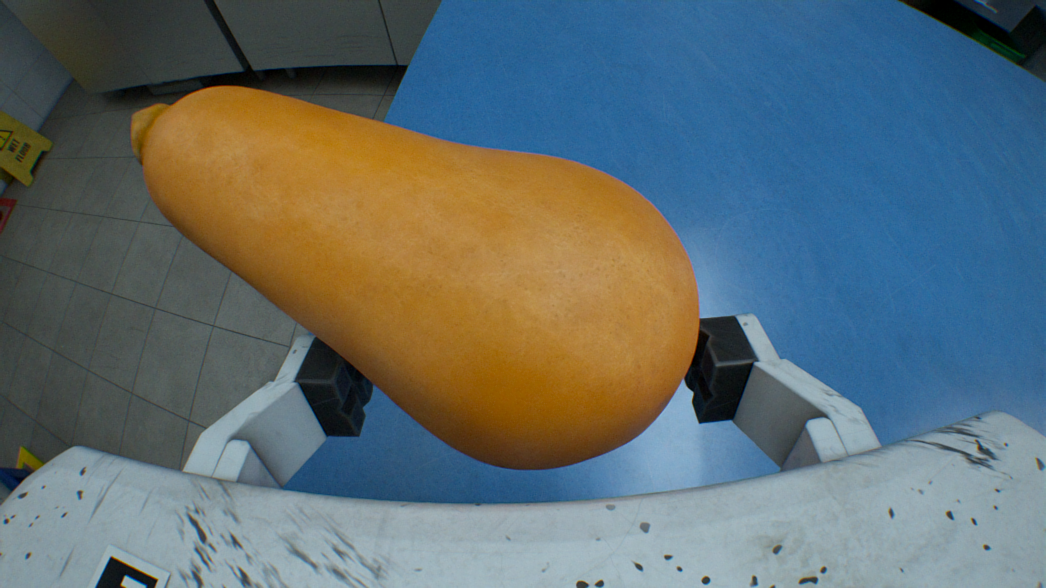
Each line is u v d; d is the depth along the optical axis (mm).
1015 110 442
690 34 439
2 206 1451
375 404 305
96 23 1052
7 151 1318
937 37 494
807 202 360
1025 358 295
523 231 69
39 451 1006
